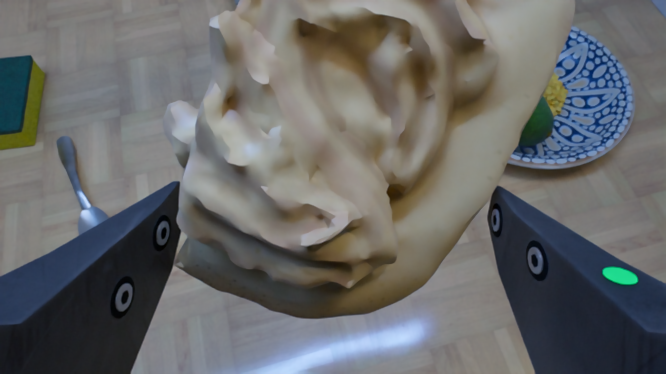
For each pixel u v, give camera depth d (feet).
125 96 1.804
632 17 1.927
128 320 0.335
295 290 0.388
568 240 0.322
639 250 1.471
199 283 1.457
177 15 1.999
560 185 1.582
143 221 0.342
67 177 1.644
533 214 0.358
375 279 0.389
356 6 0.302
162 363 1.351
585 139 1.616
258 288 0.396
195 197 0.307
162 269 0.377
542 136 1.508
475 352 1.343
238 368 1.339
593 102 1.703
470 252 1.481
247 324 1.395
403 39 0.321
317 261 0.329
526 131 1.486
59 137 1.723
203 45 1.916
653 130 1.674
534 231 0.335
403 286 0.399
